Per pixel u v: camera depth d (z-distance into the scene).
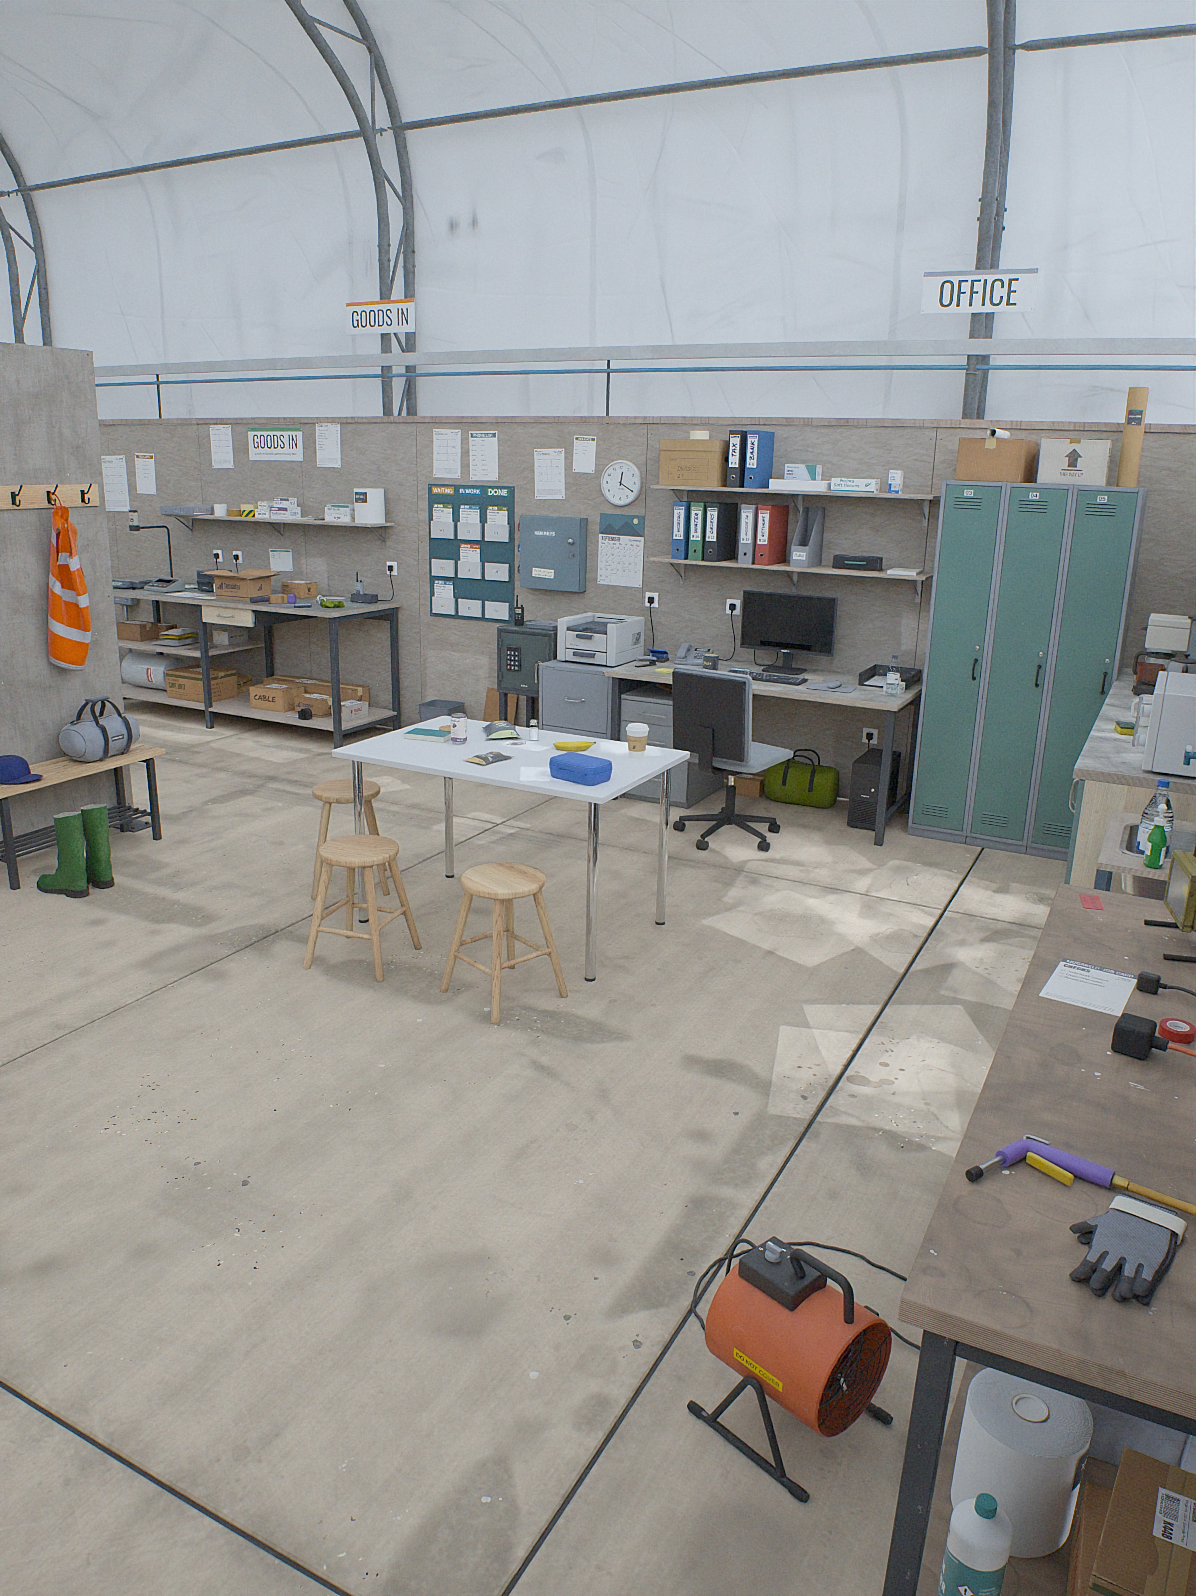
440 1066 3.514
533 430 6.785
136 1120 3.173
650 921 4.673
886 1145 3.151
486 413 7.357
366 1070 3.478
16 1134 3.082
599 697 6.311
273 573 7.606
